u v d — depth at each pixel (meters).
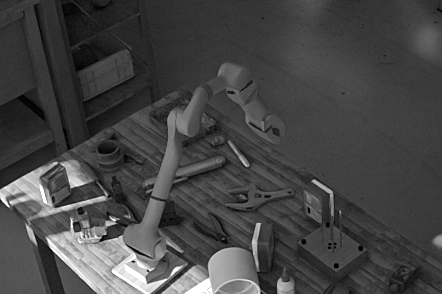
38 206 3.251
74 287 4.152
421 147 4.593
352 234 3.023
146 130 3.489
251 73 5.139
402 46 5.193
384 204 4.340
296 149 4.667
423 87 4.921
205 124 3.479
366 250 2.909
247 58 5.240
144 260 2.929
